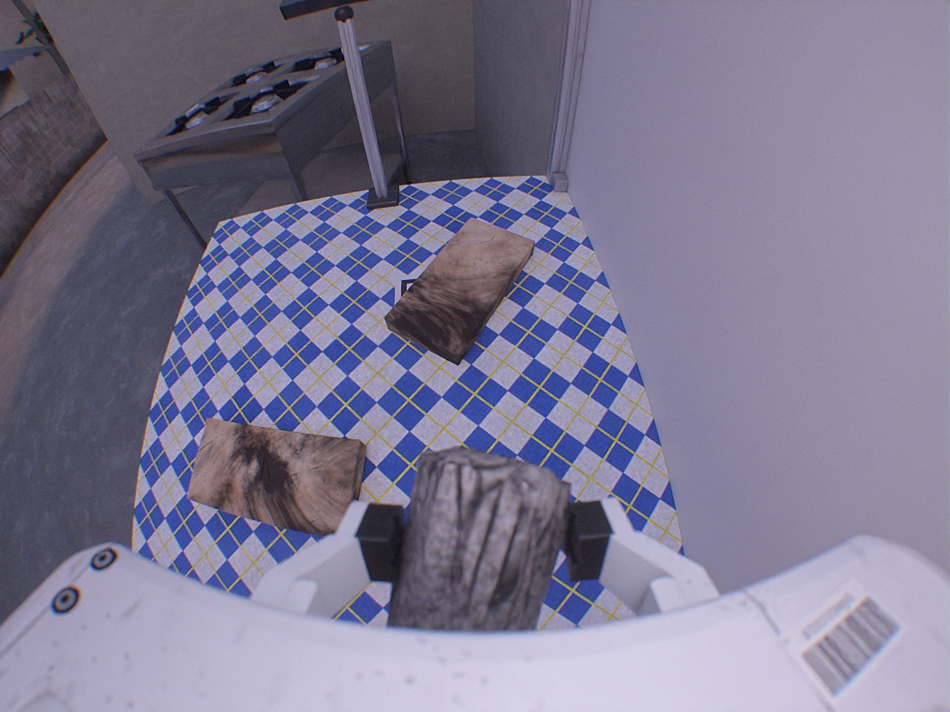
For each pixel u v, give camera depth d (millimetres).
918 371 81
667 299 358
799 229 164
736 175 215
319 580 68
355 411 429
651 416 410
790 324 186
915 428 81
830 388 150
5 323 1773
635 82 318
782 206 175
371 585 324
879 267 104
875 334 112
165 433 411
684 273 318
